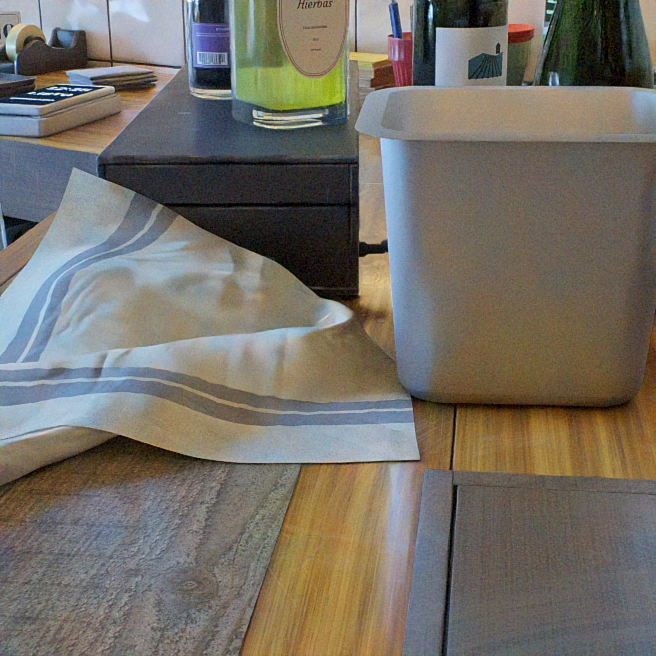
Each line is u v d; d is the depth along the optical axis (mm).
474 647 453
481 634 461
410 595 488
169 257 771
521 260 624
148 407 630
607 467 595
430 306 639
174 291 729
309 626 471
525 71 1523
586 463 600
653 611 474
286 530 541
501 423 645
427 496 566
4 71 1833
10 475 574
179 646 458
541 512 549
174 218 810
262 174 804
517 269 626
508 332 641
